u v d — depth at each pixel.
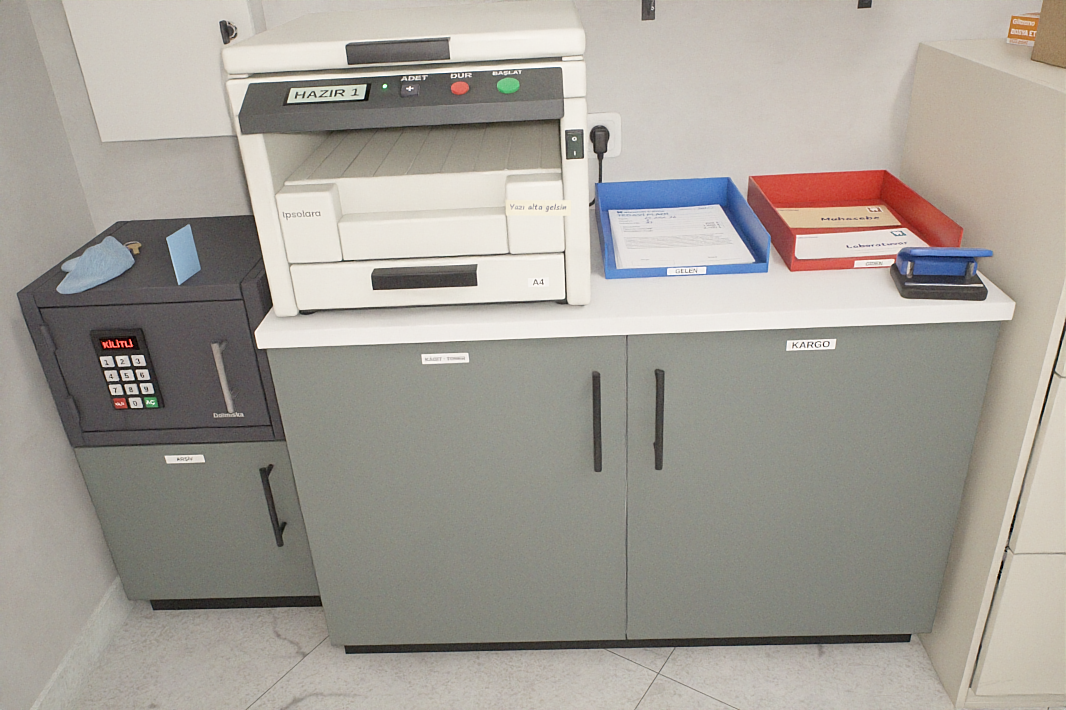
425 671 1.602
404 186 1.211
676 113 1.593
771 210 1.434
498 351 1.259
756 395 1.282
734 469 1.346
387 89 1.074
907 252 1.207
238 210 1.703
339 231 1.197
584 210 1.169
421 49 1.053
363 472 1.367
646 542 1.418
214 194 1.689
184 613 1.775
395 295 1.233
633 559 1.436
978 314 1.196
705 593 1.467
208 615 1.766
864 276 1.296
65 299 1.379
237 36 1.468
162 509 1.576
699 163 1.636
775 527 1.397
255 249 1.500
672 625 1.503
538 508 1.391
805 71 1.553
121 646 1.702
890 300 1.215
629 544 1.421
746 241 1.446
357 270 1.216
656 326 1.218
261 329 1.245
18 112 1.497
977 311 1.194
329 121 1.060
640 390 1.283
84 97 1.607
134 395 1.449
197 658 1.662
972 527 1.376
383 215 1.209
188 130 1.546
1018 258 1.207
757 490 1.363
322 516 1.410
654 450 1.310
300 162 1.299
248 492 1.553
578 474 1.358
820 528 1.395
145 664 1.656
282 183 1.210
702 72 1.558
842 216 1.529
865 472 1.342
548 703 1.522
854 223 1.492
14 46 1.493
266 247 1.206
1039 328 1.160
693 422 1.307
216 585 1.660
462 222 1.185
